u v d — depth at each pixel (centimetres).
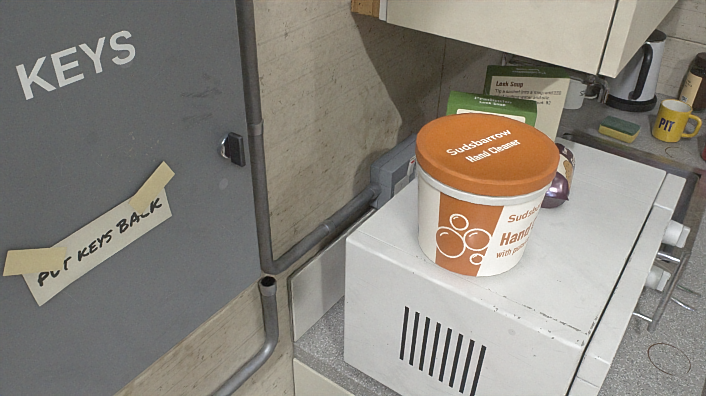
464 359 74.3
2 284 39.2
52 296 42.7
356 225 99.8
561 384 66.3
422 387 82.6
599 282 70.7
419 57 99.0
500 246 68.0
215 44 47.7
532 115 78.9
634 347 96.7
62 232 41.8
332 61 78.1
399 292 75.7
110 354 50.3
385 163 98.0
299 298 92.2
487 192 62.1
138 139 44.6
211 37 47.0
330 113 82.3
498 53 130.9
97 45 38.8
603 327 64.9
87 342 47.6
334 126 84.4
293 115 75.2
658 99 178.4
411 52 95.9
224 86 50.3
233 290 62.4
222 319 78.6
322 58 76.0
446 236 68.9
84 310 46.1
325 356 94.4
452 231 67.8
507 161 65.5
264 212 73.3
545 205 82.8
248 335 85.7
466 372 75.2
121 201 45.4
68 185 40.8
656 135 156.7
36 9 34.5
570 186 81.4
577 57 61.0
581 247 76.3
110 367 50.9
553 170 63.9
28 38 34.7
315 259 92.2
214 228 56.1
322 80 77.8
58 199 40.6
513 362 69.2
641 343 97.4
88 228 43.4
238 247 60.4
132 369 53.4
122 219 46.0
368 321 82.8
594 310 66.8
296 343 96.5
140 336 52.7
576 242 77.1
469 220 65.6
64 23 36.3
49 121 37.9
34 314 42.2
